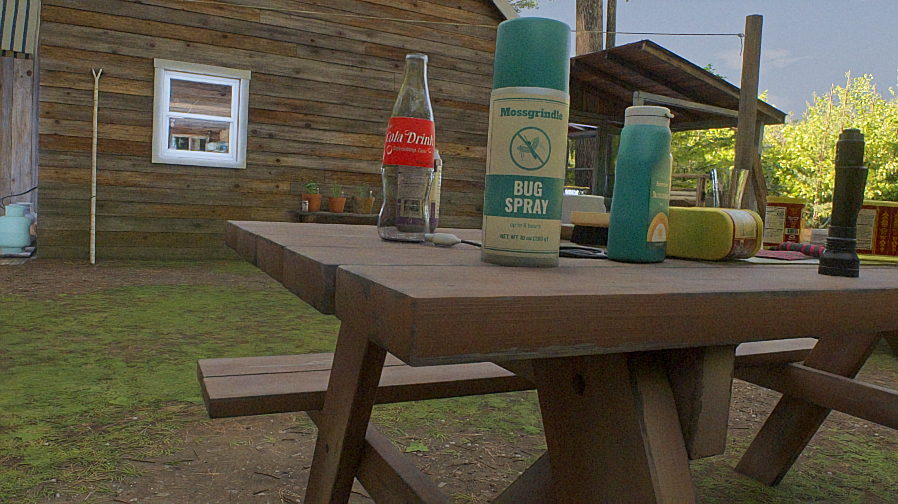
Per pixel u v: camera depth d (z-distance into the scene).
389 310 0.359
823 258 0.617
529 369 0.643
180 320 3.758
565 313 0.373
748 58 3.906
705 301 0.424
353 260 0.491
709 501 1.773
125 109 6.440
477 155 8.535
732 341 0.441
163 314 3.898
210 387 1.178
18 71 7.281
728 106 8.728
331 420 1.124
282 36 7.137
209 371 1.280
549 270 0.503
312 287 0.488
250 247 0.751
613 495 0.471
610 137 11.114
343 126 7.594
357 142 7.698
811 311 0.478
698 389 0.452
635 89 8.819
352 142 7.667
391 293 0.357
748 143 3.931
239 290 5.004
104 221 6.447
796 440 1.817
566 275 0.473
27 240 6.275
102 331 3.352
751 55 3.896
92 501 1.560
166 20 6.536
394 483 0.960
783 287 0.477
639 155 0.612
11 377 2.472
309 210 7.197
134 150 6.517
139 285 4.938
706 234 0.676
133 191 6.553
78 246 6.352
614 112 9.563
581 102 9.237
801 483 1.917
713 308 0.429
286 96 7.227
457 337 0.343
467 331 0.345
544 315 0.367
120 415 2.161
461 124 8.374
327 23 7.376
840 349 1.707
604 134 9.392
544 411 0.552
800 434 1.806
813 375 1.736
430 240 0.696
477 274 0.446
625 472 0.460
